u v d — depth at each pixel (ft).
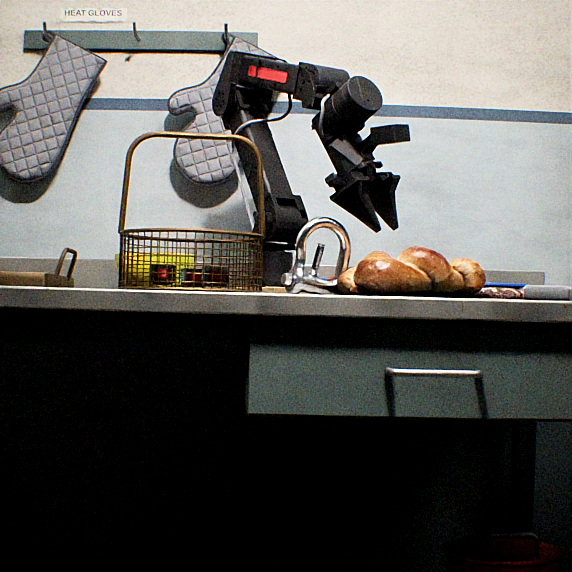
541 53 6.819
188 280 5.143
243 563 5.686
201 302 4.456
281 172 5.611
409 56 6.810
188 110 6.622
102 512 6.705
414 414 4.515
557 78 6.815
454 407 4.517
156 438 6.722
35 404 6.722
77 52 6.591
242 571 5.494
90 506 6.705
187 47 6.760
